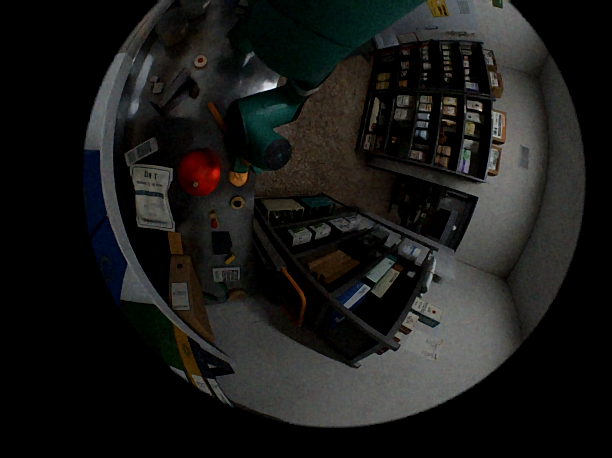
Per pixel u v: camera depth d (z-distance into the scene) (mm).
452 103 1279
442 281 1059
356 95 2014
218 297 493
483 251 1184
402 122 1961
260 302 658
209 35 213
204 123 357
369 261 1399
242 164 390
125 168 136
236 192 518
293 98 260
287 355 345
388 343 257
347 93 1877
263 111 240
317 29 60
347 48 86
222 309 475
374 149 2164
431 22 708
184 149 326
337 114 1873
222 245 490
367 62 1951
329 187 2179
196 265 406
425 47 1361
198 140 358
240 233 565
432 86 1571
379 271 705
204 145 380
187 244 375
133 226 167
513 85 697
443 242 5338
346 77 1766
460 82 1412
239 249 573
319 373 262
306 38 68
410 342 447
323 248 821
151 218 231
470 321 440
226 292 511
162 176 266
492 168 1019
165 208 276
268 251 676
